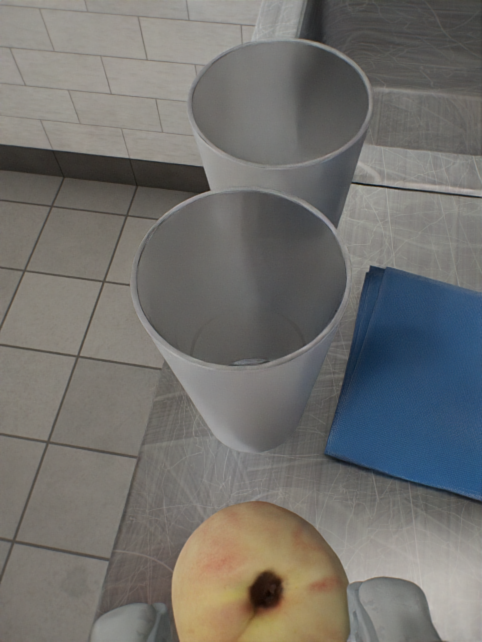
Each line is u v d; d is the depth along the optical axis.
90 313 1.487
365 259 0.438
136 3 1.205
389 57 0.772
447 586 0.334
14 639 1.154
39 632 1.158
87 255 1.569
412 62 0.772
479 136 0.762
